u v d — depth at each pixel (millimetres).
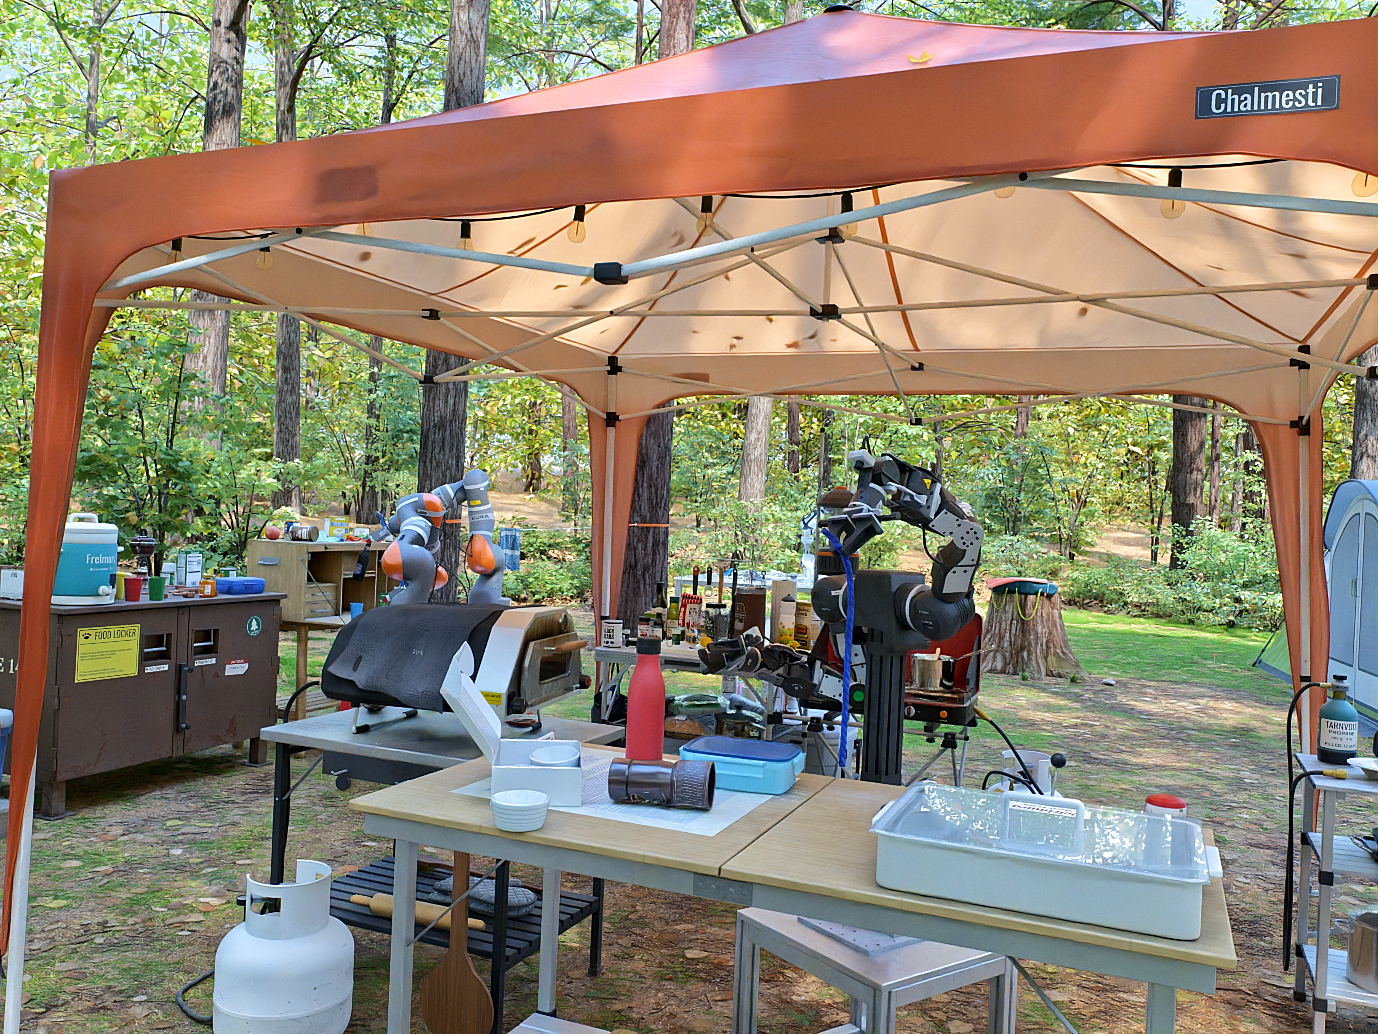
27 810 2645
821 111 1902
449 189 2201
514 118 2142
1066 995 3212
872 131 1871
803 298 3256
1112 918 1370
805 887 1501
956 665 4218
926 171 1830
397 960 1819
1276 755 6926
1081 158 1729
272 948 2521
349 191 2295
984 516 29033
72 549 4542
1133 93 1702
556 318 4608
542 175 2112
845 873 1543
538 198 2116
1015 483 29217
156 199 2506
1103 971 1371
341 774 2878
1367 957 2926
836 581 2471
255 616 5413
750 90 1953
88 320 2578
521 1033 2180
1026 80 1770
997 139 1784
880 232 4158
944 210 3978
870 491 1984
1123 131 1703
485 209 2171
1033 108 1764
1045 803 1542
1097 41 2340
